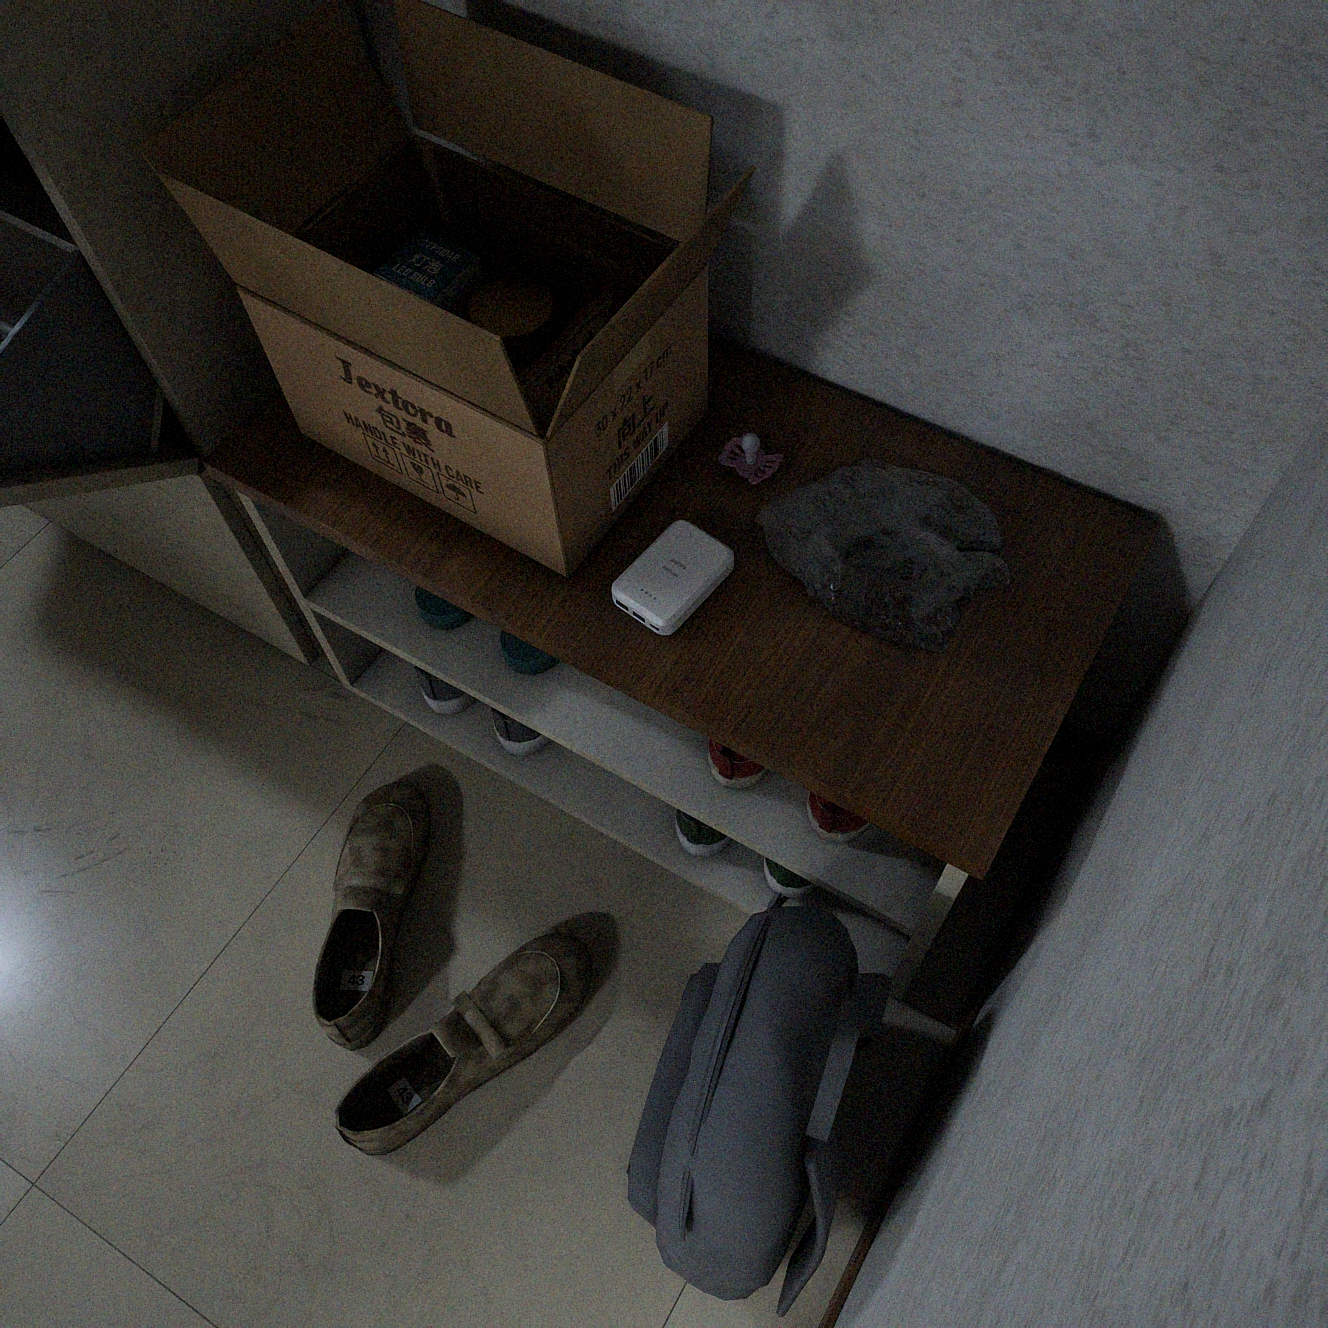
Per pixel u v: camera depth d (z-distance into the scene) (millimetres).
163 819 1385
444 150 1012
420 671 1301
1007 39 775
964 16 778
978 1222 560
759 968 844
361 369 918
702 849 1270
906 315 996
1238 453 927
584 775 1345
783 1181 804
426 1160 1191
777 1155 796
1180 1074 343
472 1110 1214
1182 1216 282
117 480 1049
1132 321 885
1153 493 1003
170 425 1280
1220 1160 275
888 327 1017
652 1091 1028
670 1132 873
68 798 1403
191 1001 1278
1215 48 714
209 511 1197
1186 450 950
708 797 1121
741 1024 821
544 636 965
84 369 993
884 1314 739
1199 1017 354
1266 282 808
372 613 1237
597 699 1178
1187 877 478
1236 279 817
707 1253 871
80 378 994
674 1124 864
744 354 1115
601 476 952
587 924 1307
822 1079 781
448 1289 1134
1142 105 761
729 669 945
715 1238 841
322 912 1323
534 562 1003
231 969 1294
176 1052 1252
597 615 974
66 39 835
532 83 910
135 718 1454
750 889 1272
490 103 947
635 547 1007
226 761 1421
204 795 1399
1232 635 722
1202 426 925
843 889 1072
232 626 1517
